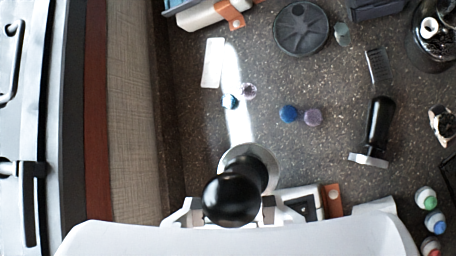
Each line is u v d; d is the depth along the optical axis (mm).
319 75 423
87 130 380
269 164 235
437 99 298
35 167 312
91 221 156
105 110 423
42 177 315
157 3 648
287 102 439
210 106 519
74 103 376
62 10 436
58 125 344
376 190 307
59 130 341
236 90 501
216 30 571
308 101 419
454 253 175
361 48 396
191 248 127
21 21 401
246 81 495
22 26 396
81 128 369
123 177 402
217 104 512
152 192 437
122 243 134
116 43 513
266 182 217
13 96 350
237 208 157
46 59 408
